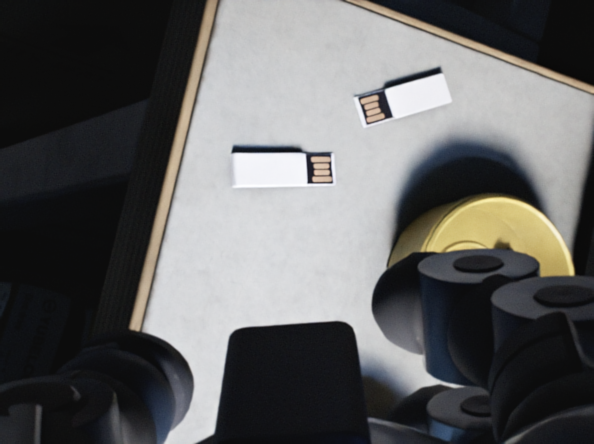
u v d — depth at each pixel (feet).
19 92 3.159
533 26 2.350
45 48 2.707
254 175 1.297
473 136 1.466
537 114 1.521
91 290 3.315
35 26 2.557
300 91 1.345
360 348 1.361
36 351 2.603
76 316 2.714
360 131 1.382
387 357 1.379
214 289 1.273
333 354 0.417
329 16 1.372
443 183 1.438
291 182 1.320
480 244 1.441
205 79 1.286
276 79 1.330
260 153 1.303
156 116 1.326
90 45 2.615
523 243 1.476
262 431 0.361
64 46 2.662
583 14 3.012
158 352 0.743
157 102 1.335
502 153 1.488
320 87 1.359
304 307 1.328
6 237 3.265
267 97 1.323
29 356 2.594
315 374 0.401
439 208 1.396
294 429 0.360
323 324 0.447
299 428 0.361
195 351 1.257
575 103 1.556
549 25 3.064
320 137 1.354
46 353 2.613
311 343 0.429
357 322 1.362
